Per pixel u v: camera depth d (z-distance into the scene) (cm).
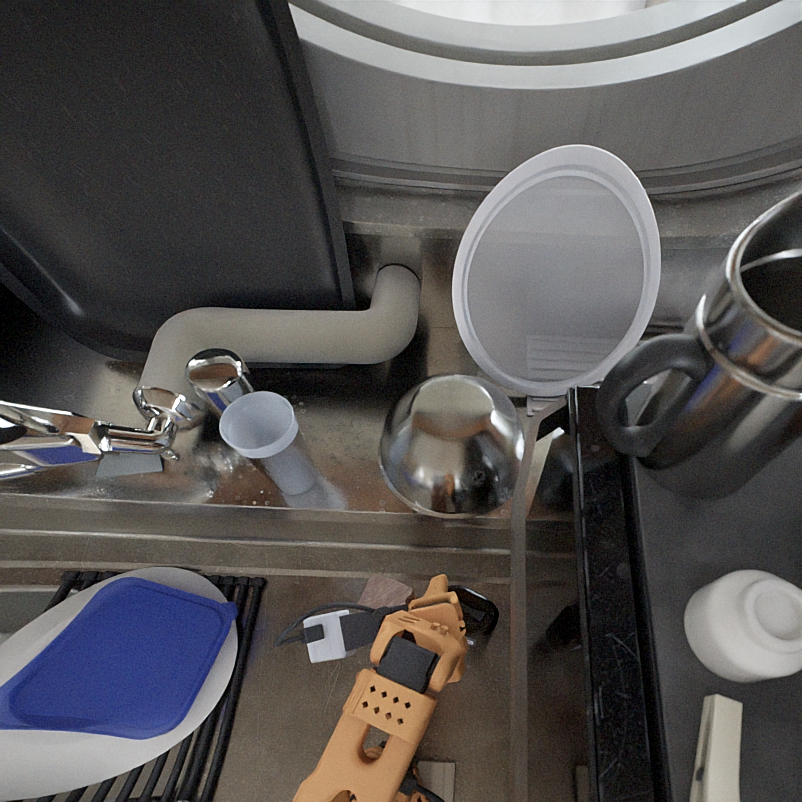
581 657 23.0
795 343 16.1
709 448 21.9
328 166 43.6
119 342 55.4
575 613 24.6
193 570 58.1
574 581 25.2
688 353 18.8
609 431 22.8
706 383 19.6
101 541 58.9
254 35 42.0
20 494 49.0
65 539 58.9
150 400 45.4
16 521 56.5
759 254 19.8
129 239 50.0
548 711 31.6
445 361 57.9
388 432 47.1
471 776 49.8
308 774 49.4
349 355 50.2
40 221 50.5
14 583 57.1
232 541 59.3
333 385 55.9
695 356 18.9
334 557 58.9
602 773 20.7
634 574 25.9
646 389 29.2
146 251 50.4
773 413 18.8
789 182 50.1
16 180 49.1
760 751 21.0
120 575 56.4
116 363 56.0
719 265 51.1
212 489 49.8
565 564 27.7
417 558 59.1
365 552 59.3
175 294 52.7
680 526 25.4
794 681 22.2
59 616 53.2
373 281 54.2
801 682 22.2
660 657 22.5
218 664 52.0
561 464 30.5
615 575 24.5
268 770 49.5
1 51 45.2
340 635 33.8
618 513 25.9
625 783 20.5
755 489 26.5
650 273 46.4
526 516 49.6
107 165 47.2
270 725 51.3
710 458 22.4
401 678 28.1
